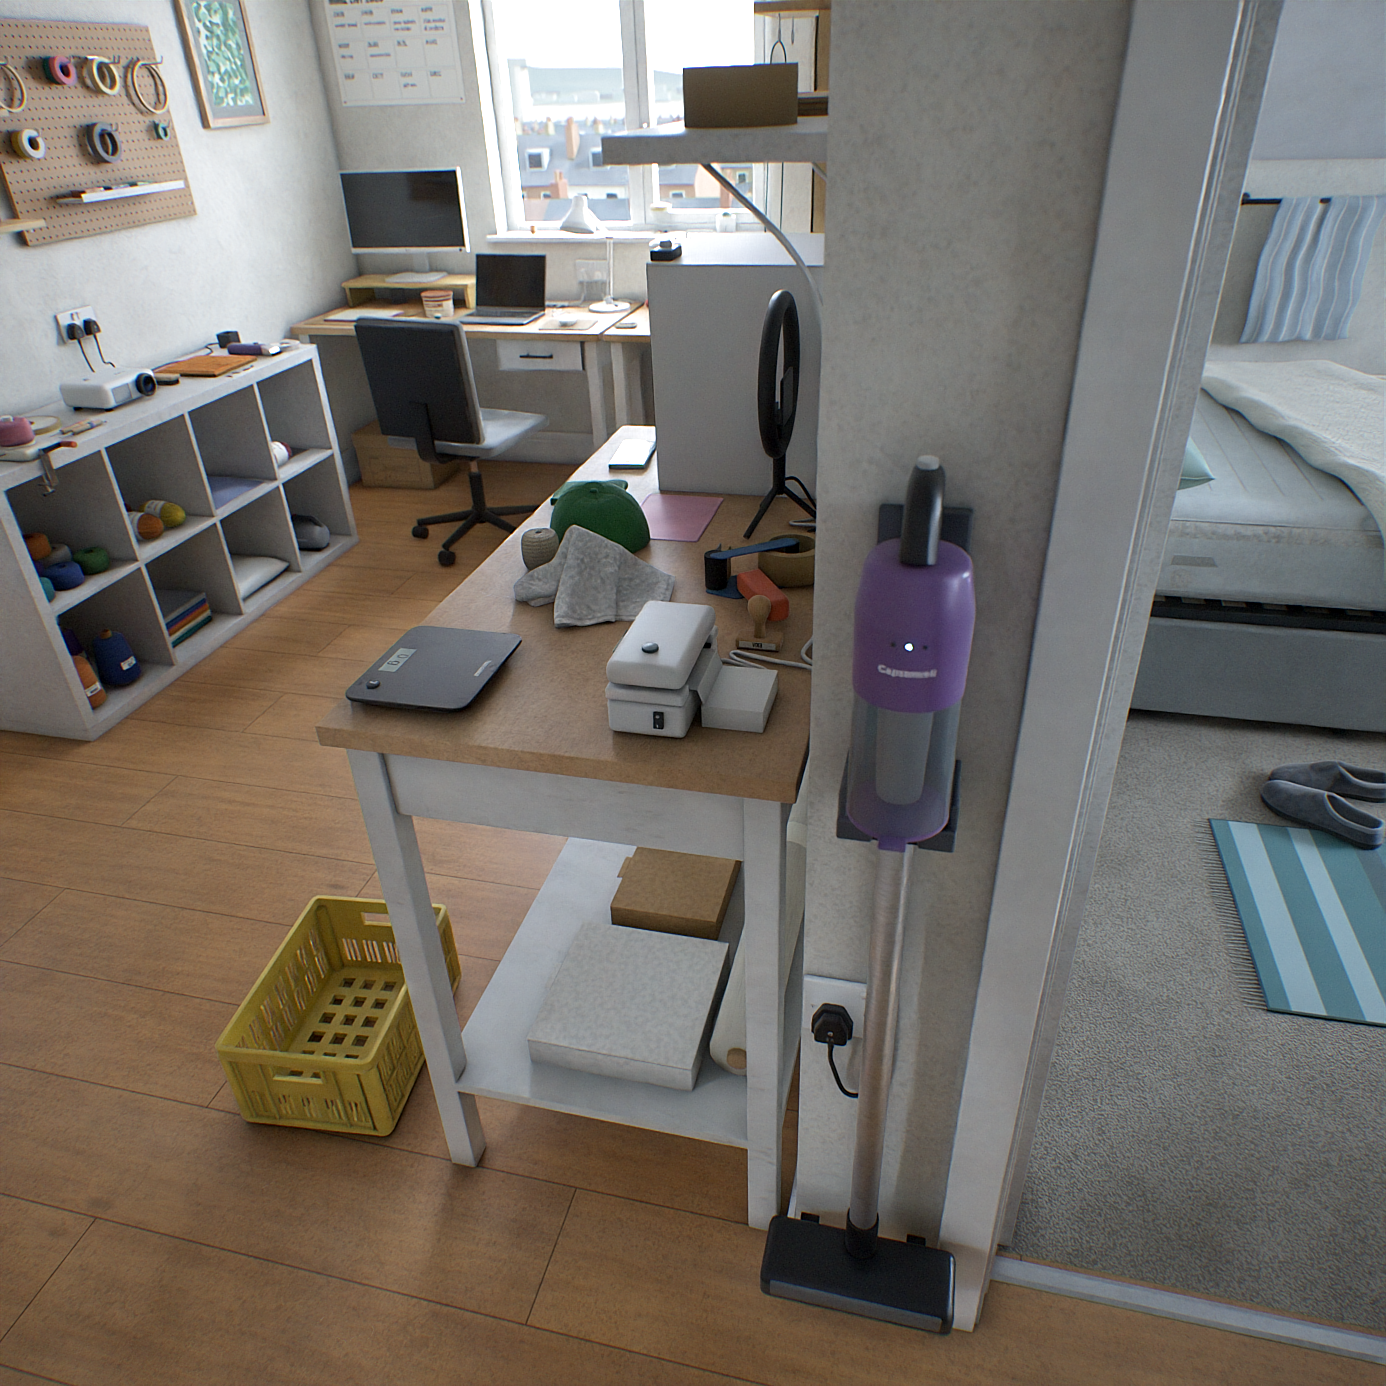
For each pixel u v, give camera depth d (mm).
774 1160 1516
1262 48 763
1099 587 863
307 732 2907
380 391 3605
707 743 1196
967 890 1081
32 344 3048
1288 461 2840
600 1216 1645
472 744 1210
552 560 1514
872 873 1100
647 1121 1542
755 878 1237
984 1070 1193
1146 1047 1894
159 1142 1786
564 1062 1622
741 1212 1644
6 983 2118
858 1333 1481
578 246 4351
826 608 950
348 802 2617
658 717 1178
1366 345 4391
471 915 2248
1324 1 3457
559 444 4823
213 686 3148
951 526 868
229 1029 1742
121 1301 1553
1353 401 3102
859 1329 1486
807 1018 1226
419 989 1509
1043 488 846
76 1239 1639
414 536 4105
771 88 895
